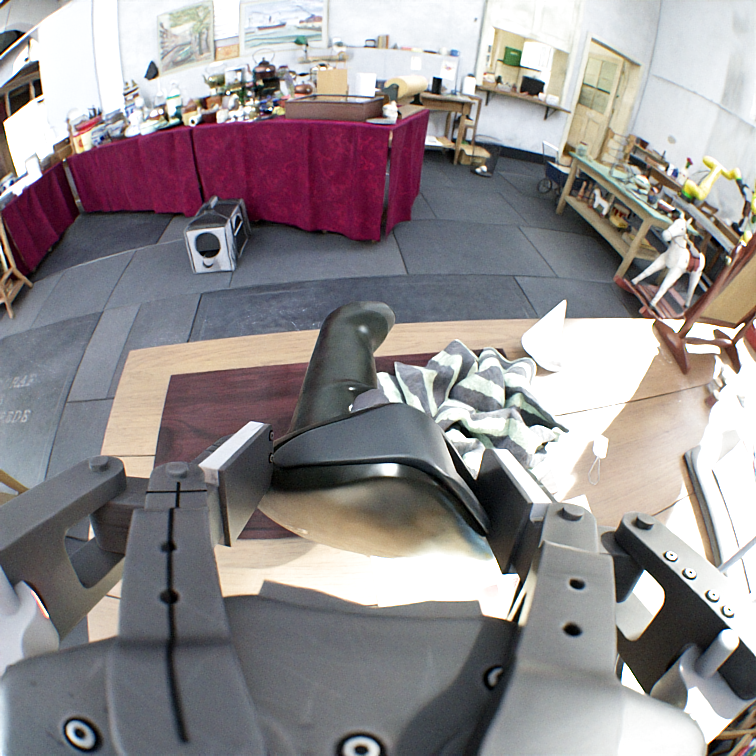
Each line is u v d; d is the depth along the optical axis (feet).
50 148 5.795
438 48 7.878
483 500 0.319
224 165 5.660
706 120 5.646
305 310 5.291
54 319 5.029
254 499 0.296
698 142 6.654
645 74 7.208
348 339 0.627
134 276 5.800
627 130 10.023
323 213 6.098
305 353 1.569
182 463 0.206
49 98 4.878
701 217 6.333
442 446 0.266
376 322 0.697
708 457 1.253
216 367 1.492
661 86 6.899
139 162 6.006
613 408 1.480
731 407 1.535
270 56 7.246
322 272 5.898
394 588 1.001
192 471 0.207
